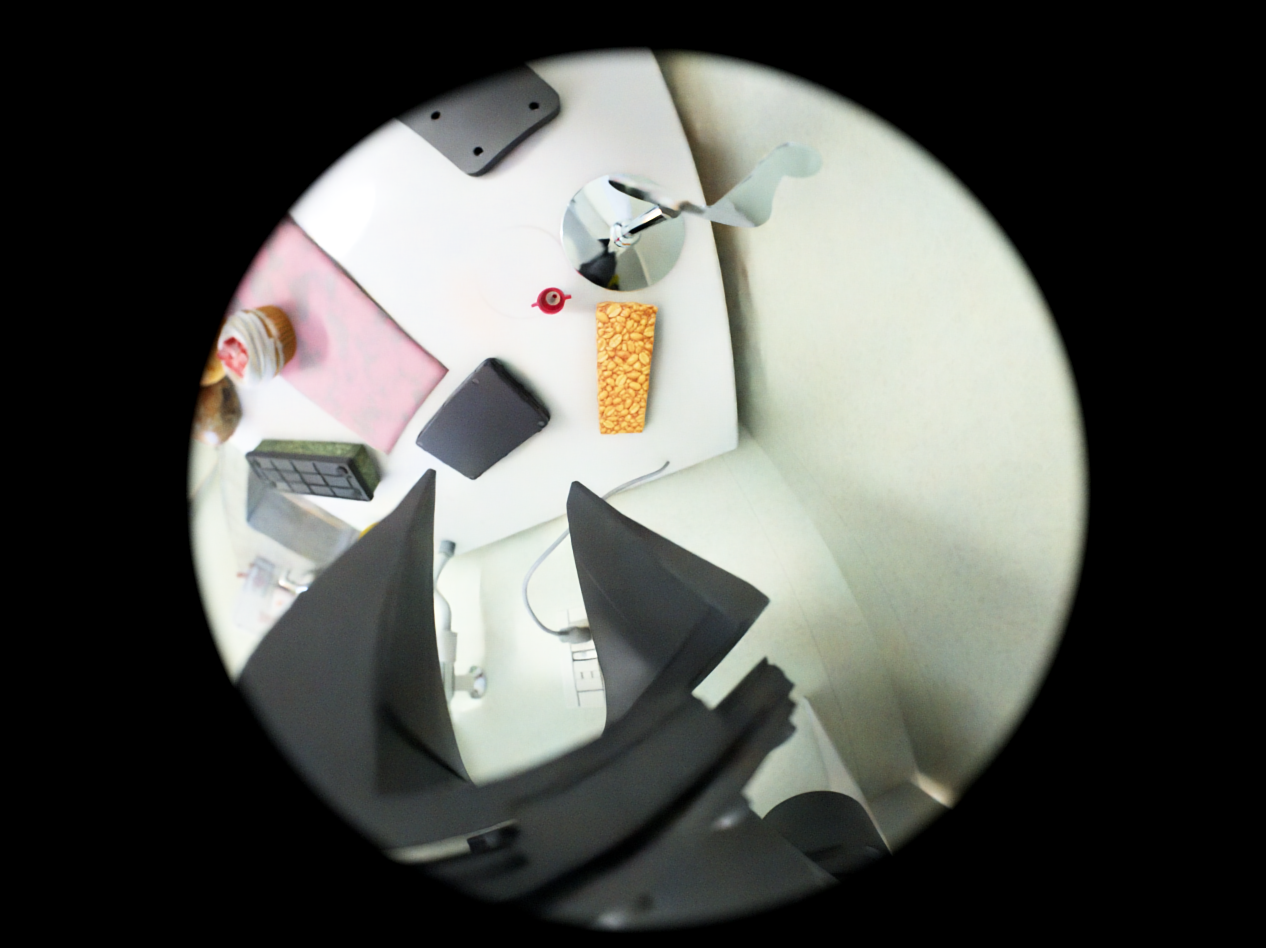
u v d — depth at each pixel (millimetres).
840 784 75
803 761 123
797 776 116
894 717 109
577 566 89
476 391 157
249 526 224
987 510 51
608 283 133
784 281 131
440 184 55
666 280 140
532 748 197
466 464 208
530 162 62
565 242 106
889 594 136
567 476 281
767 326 186
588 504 84
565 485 292
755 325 203
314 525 459
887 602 139
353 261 63
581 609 268
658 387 214
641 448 271
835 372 134
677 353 190
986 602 50
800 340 154
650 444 268
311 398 111
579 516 89
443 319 123
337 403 127
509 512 310
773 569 243
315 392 109
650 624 62
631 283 135
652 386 212
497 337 147
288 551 351
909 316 62
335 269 58
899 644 123
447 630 258
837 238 71
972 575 61
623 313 145
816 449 199
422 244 79
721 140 71
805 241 91
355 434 158
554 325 152
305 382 98
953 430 63
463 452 197
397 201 50
